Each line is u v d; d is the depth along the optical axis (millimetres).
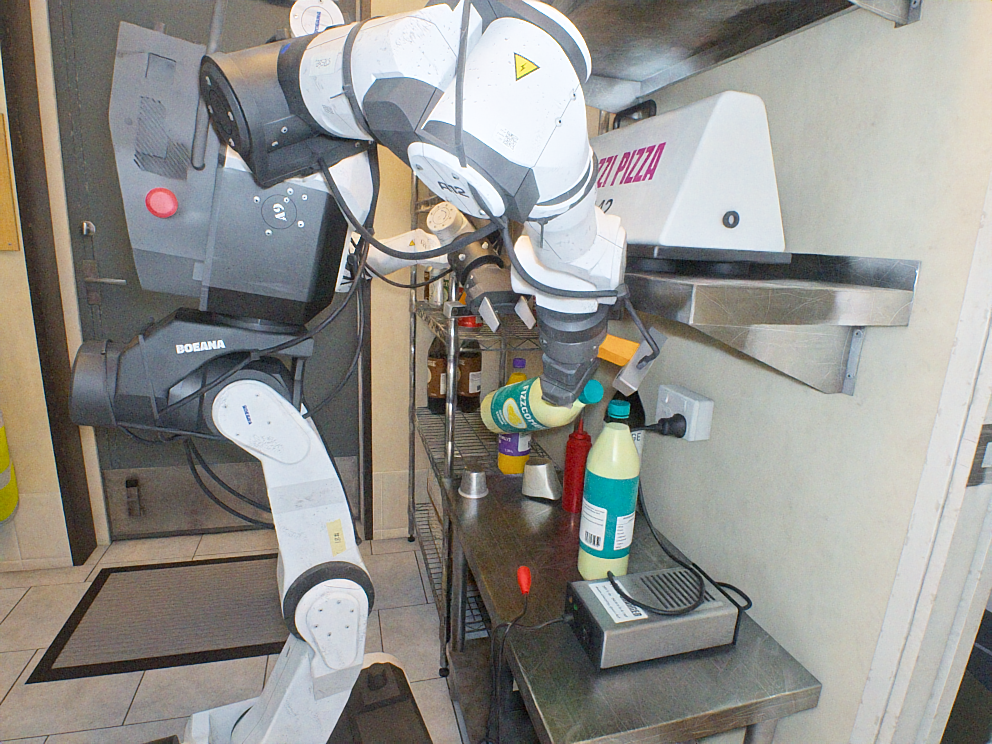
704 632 786
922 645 616
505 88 348
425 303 2003
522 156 359
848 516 709
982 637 801
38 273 1680
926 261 604
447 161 346
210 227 637
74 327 1855
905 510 633
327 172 575
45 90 1672
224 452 2113
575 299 612
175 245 639
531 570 986
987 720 798
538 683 731
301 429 769
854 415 698
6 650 1507
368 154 689
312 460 791
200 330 701
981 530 593
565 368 713
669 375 1102
